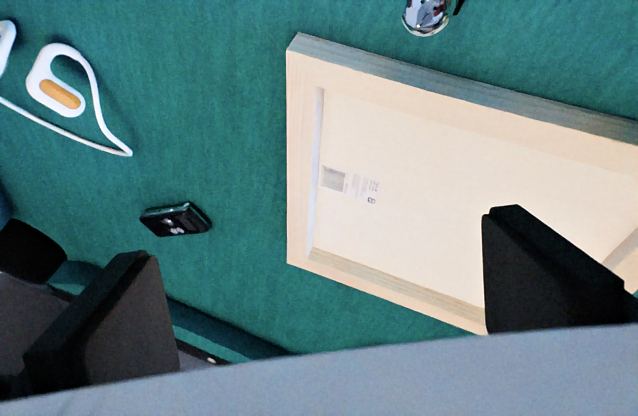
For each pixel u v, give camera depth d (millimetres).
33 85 401
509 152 330
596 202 336
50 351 76
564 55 275
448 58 299
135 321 98
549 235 93
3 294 2817
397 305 539
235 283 649
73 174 581
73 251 765
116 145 503
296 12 313
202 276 670
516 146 325
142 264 107
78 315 85
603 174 318
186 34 360
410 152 361
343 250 491
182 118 433
